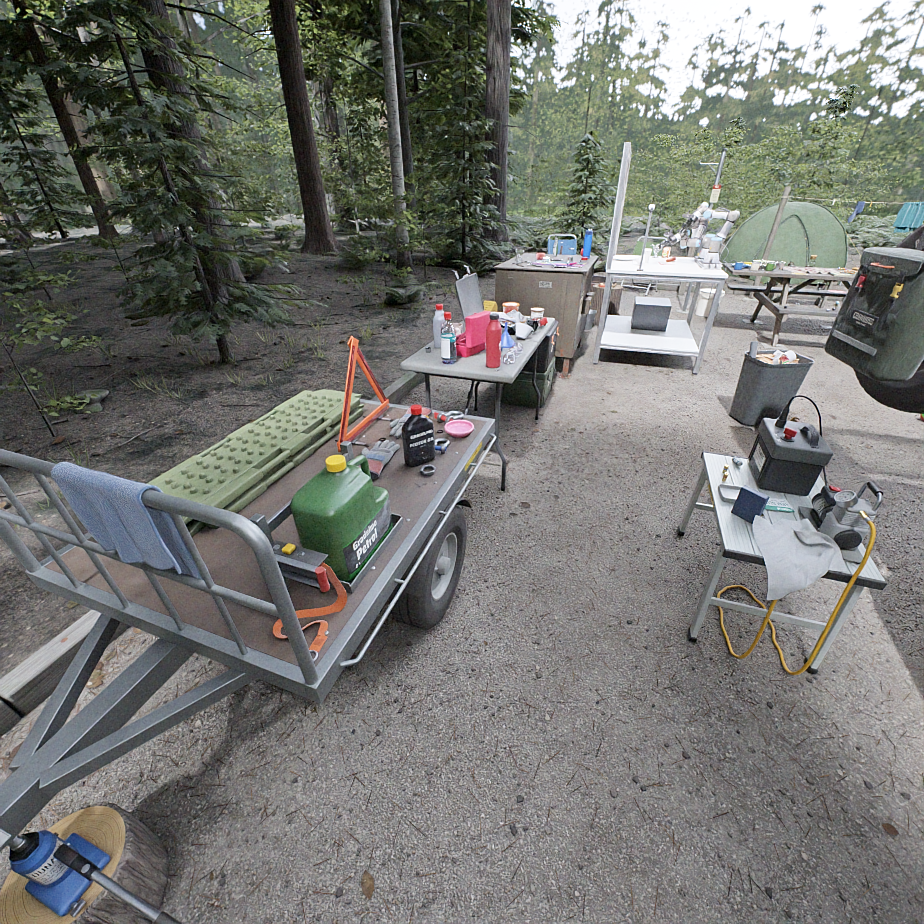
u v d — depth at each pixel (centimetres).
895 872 104.8
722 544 141.8
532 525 220.6
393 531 122.5
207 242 334.1
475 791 121.4
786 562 131.2
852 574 127.9
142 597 104.8
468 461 159.7
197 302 418.7
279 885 104.3
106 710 89.9
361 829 114.0
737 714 138.9
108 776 124.3
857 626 166.5
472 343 214.7
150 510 76.3
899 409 177.1
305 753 130.0
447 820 115.7
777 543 136.1
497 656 157.7
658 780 123.3
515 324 249.3
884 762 126.0
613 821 115.1
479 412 335.7
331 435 172.4
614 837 112.2
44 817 115.5
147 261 334.6
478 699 144.1
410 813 117.0
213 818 115.9
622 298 711.1
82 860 83.0
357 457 112.3
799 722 136.4
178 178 330.0
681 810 117.0
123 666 154.3
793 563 131.4
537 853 109.5
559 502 236.5
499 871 106.6
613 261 429.9
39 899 83.7
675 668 153.0
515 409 340.8
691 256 699.8
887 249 165.3
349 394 160.9
